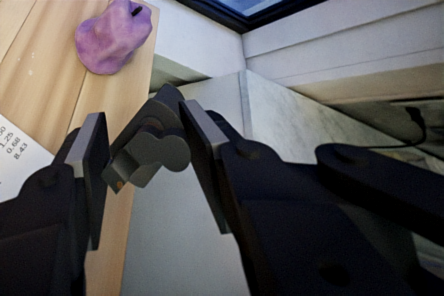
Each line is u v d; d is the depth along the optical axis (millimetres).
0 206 53
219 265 545
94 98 318
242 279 494
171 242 685
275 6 926
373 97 698
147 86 365
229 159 51
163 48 797
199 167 71
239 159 50
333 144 51
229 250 540
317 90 750
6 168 241
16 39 308
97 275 236
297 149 651
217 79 802
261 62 902
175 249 664
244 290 483
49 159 262
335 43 706
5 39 301
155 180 857
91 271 235
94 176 64
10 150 250
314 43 760
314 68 728
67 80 313
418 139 951
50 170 53
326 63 704
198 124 71
